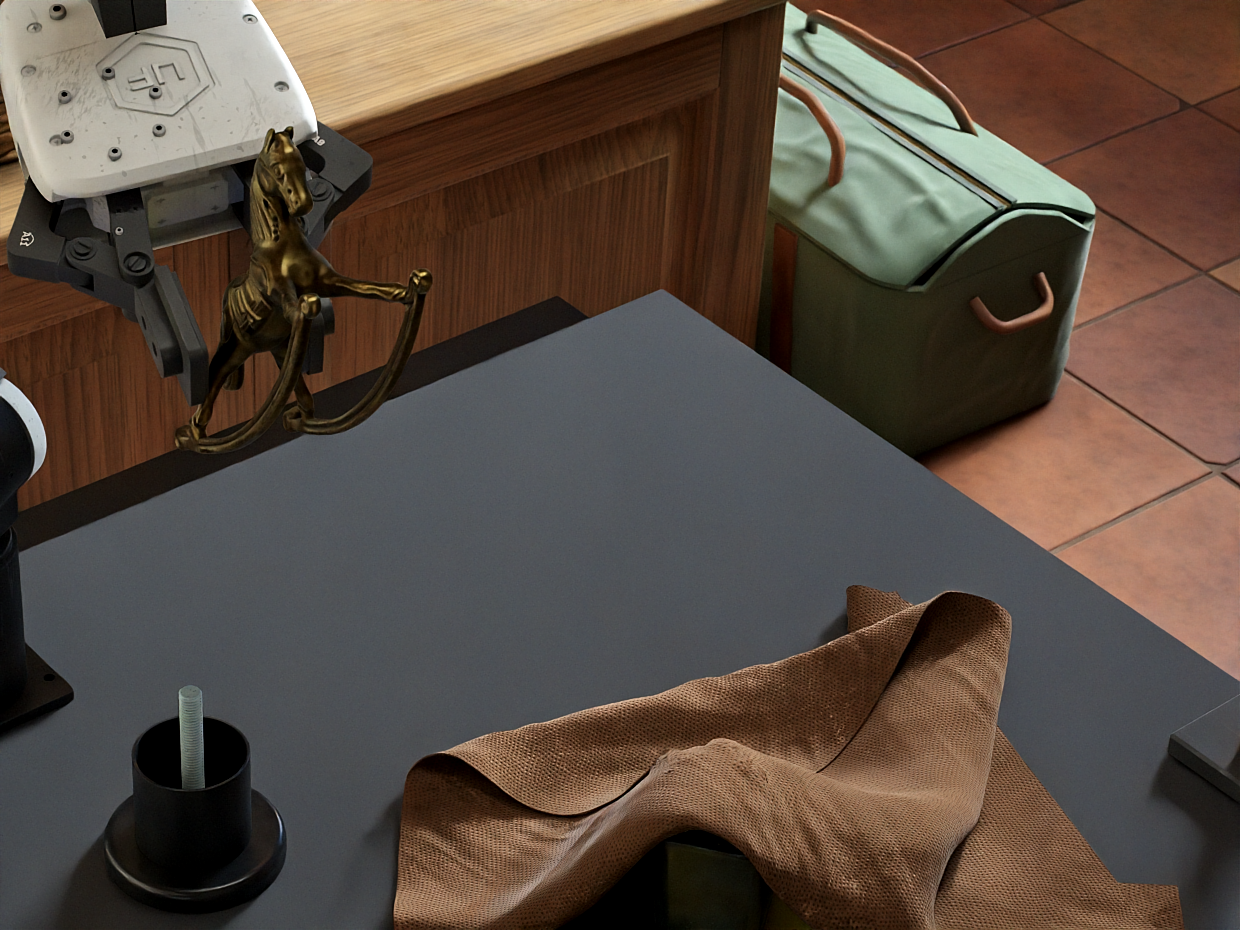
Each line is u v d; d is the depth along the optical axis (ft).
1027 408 10.025
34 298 7.745
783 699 4.889
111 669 4.910
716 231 9.238
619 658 4.997
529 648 5.005
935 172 9.596
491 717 4.866
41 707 4.807
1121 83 11.842
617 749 4.788
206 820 4.450
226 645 4.972
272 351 3.665
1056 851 4.679
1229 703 4.924
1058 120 11.590
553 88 8.526
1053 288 9.746
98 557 5.135
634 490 5.360
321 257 3.551
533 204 8.701
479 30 8.450
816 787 4.499
